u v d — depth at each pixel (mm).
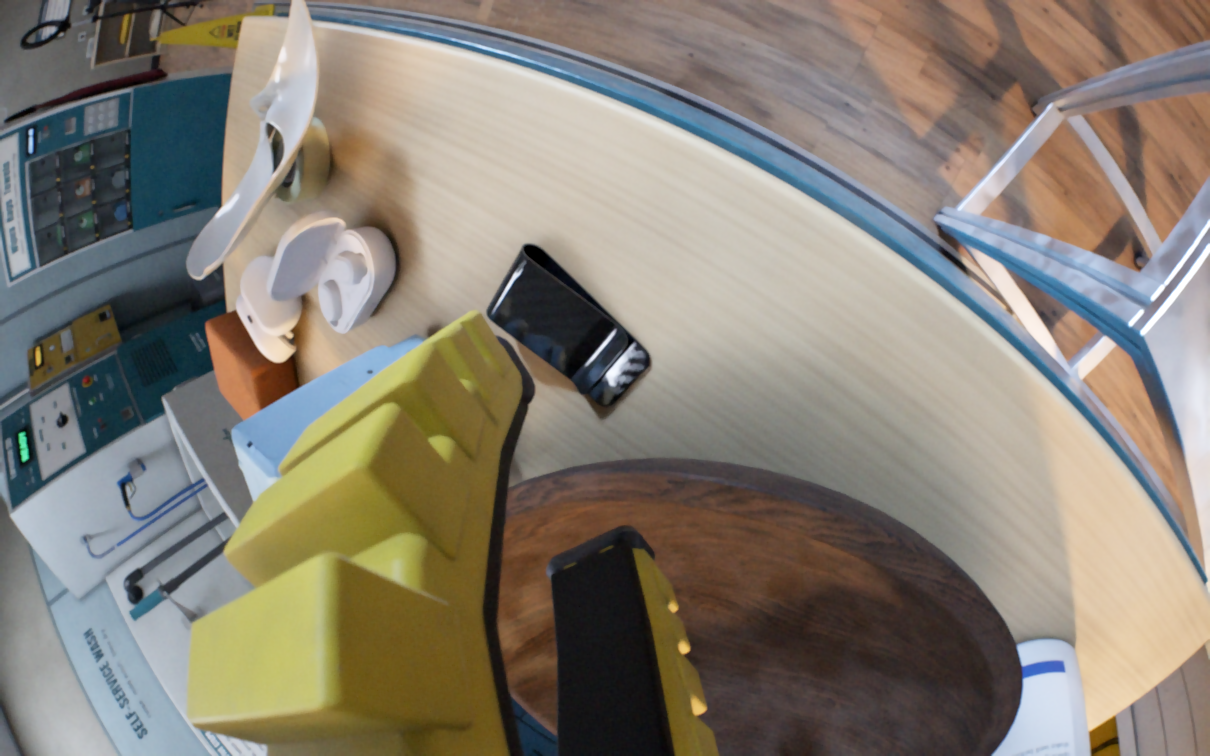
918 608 134
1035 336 659
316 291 286
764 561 185
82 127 793
